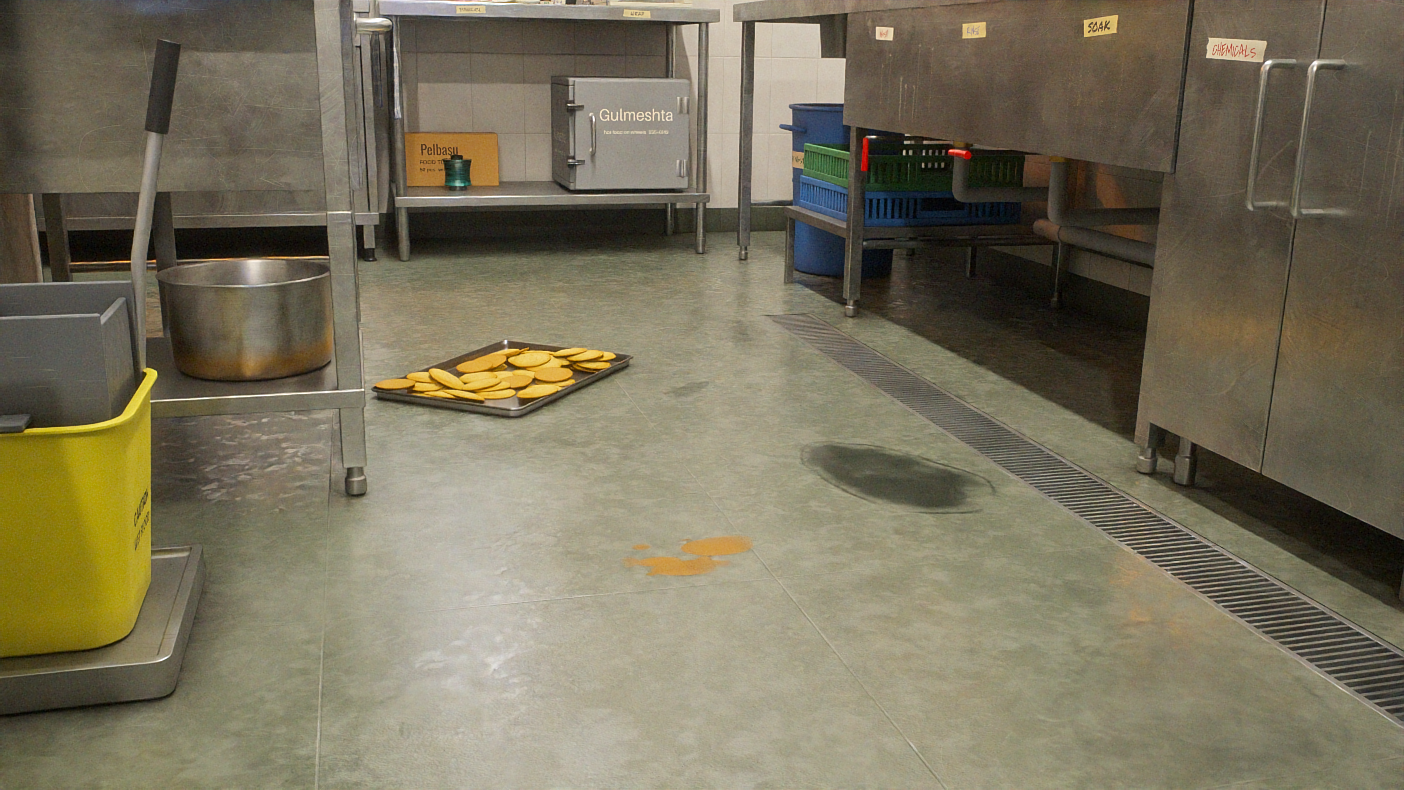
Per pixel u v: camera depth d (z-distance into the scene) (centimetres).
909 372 290.0
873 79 317.9
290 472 213.7
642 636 155.4
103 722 133.3
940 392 273.7
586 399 262.4
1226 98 190.2
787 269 401.2
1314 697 142.9
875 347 314.5
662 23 487.1
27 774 123.4
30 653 139.4
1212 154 194.1
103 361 133.8
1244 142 186.9
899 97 303.4
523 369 279.9
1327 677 147.8
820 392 271.0
